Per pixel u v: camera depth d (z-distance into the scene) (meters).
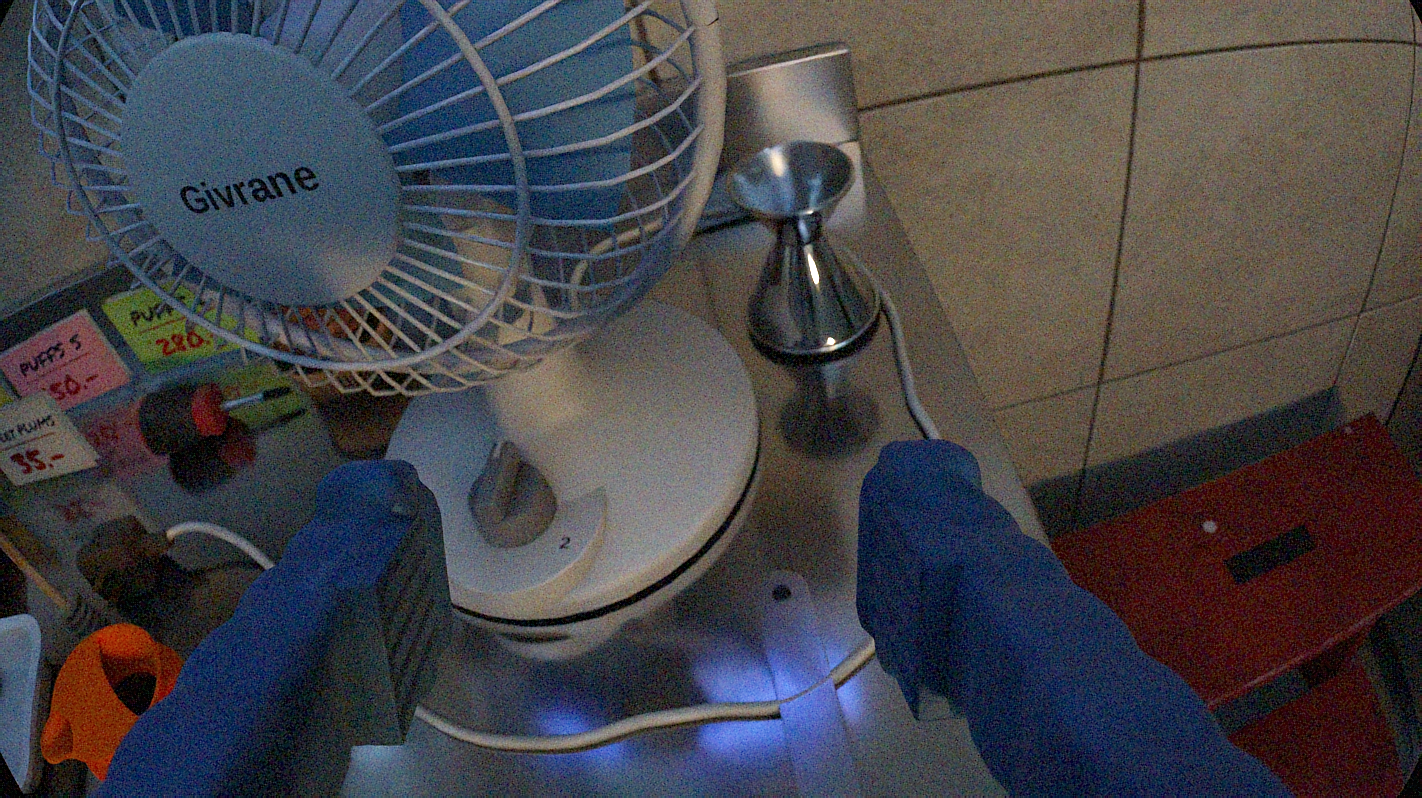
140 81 0.172
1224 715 1.009
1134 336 0.691
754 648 0.309
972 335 0.665
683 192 0.236
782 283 0.389
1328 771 0.703
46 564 0.405
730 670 0.305
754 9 0.467
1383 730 0.705
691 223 0.241
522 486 0.324
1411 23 0.484
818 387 0.387
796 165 0.385
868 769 0.271
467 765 0.296
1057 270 0.630
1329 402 0.807
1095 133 0.549
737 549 0.339
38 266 0.496
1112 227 0.607
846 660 0.294
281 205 0.195
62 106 0.224
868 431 0.366
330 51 0.199
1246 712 1.001
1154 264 0.638
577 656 0.319
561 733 0.299
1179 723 0.076
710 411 0.362
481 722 0.307
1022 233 0.602
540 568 0.317
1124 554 0.676
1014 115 0.533
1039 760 0.085
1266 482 0.686
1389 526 0.621
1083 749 0.077
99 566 0.359
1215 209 0.606
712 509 0.337
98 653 0.309
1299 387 0.779
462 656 0.327
